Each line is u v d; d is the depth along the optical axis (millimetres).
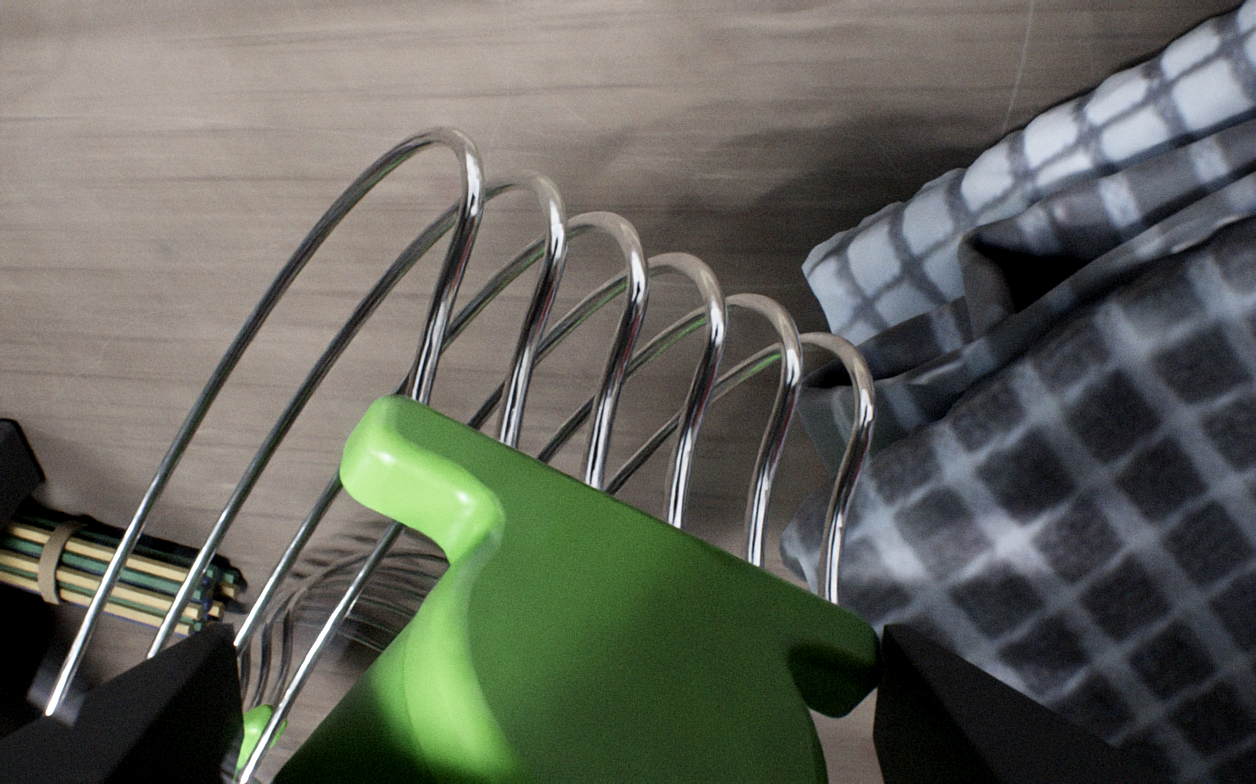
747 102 251
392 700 102
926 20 233
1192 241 185
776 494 299
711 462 299
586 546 111
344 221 293
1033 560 194
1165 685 202
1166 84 207
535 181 138
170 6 276
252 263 307
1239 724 204
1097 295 190
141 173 302
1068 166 216
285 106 281
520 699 97
